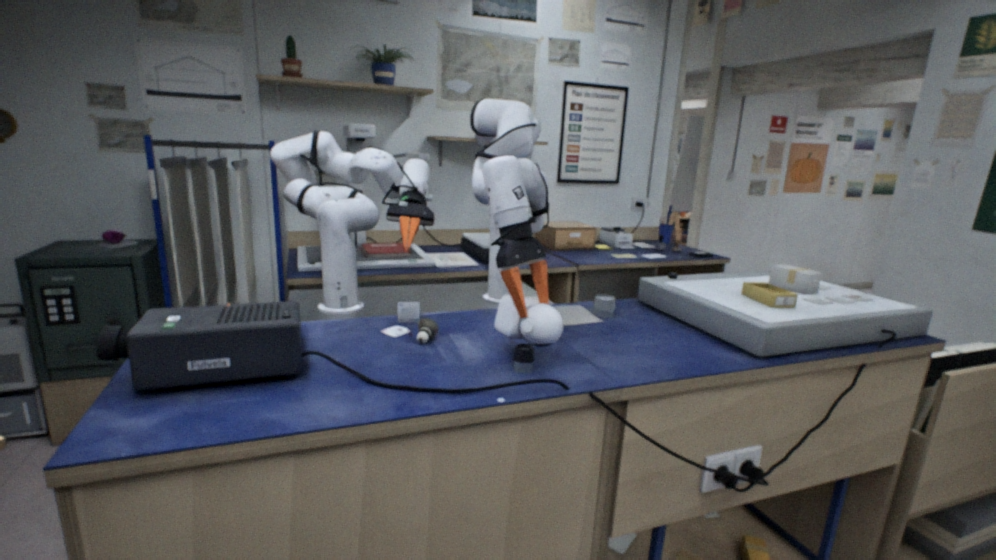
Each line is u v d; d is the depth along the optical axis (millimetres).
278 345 870
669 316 1367
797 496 1664
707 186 4556
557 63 2954
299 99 2539
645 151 3314
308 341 1083
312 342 1079
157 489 706
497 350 1082
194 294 2597
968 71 2712
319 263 2261
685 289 1353
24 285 1993
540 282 1046
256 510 764
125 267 2095
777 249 5056
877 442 1305
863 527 1468
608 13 2986
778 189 4860
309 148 1510
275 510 775
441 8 2661
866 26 3183
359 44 2571
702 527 1602
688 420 1042
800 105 4693
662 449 975
